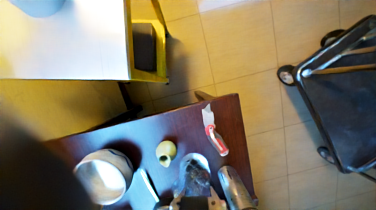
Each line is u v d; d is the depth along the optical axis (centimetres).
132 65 30.2
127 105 99.5
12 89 34.7
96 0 24.5
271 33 97.4
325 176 126.8
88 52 26.5
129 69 28.3
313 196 132.2
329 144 87.7
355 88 78.0
